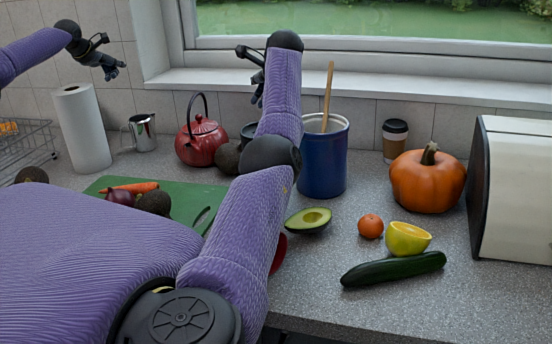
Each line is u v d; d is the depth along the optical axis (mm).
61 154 1249
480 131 785
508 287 661
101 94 1327
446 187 811
